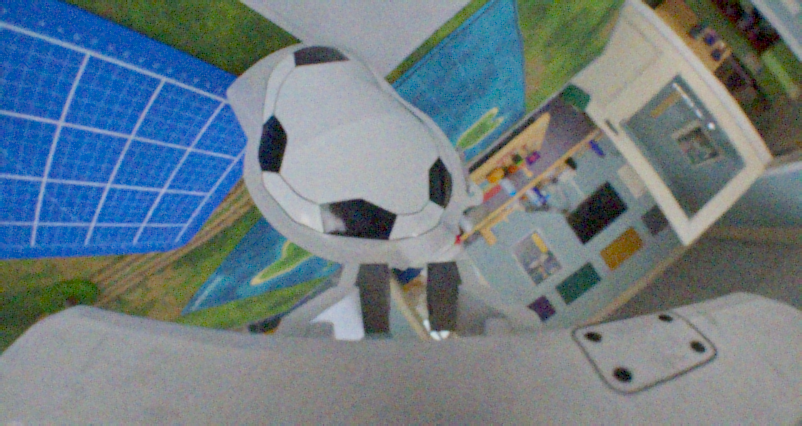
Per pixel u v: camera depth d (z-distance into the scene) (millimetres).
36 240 157
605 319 3238
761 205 1684
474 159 782
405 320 4332
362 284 91
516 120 695
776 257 1455
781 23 785
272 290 671
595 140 3494
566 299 3540
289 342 56
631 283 3266
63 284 211
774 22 820
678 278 2625
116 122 152
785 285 1197
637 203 3289
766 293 1333
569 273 3574
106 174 173
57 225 166
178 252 320
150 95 156
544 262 3686
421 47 288
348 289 88
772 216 1586
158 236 269
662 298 2588
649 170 1946
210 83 181
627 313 2940
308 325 71
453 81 378
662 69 1845
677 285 2535
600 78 2087
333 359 51
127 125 159
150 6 117
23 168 117
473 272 94
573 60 583
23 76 87
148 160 193
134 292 319
